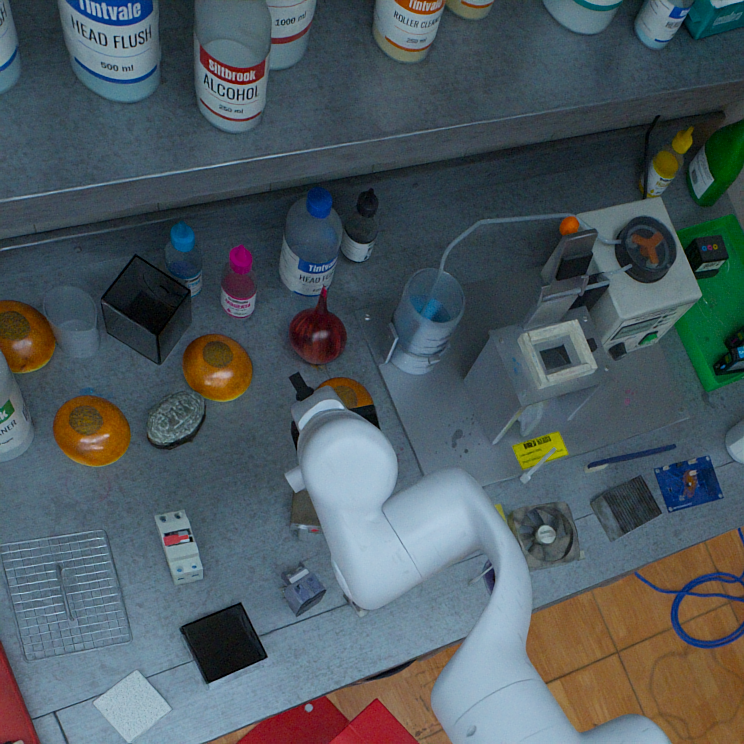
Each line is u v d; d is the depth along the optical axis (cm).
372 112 77.2
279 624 111.2
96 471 106.3
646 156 133.9
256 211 112.9
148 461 108.5
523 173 130.5
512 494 124.6
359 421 63.4
